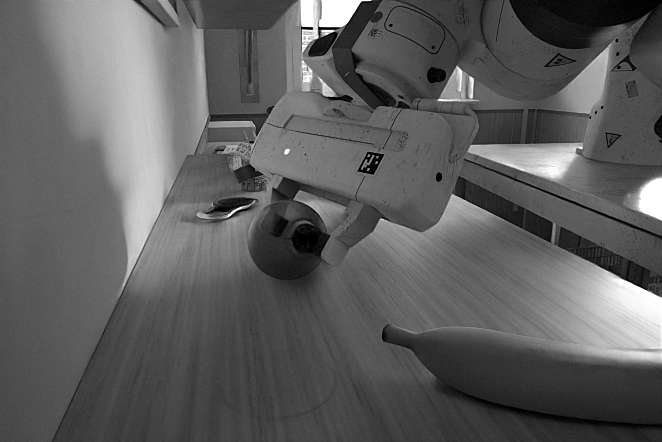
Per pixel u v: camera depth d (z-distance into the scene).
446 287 0.363
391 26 0.359
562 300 0.341
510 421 0.221
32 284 0.202
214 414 0.226
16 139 0.195
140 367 0.263
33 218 0.207
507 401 0.222
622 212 0.519
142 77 0.510
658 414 0.208
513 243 0.459
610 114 0.786
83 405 0.232
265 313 0.323
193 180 0.751
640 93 0.749
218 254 0.433
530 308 0.329
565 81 0.387
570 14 0.293
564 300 0.341
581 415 0.213
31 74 0.214
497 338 0.230
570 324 0.307
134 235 0.419
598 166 0.752
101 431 0.215
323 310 0.327
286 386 0.246
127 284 0.370
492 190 0.821
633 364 0.211
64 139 0.253
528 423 0.219
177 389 0.244
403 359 0.270
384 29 0.360
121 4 0.423
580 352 0.218
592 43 0.319
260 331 0.300
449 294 0.351
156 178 0.566
